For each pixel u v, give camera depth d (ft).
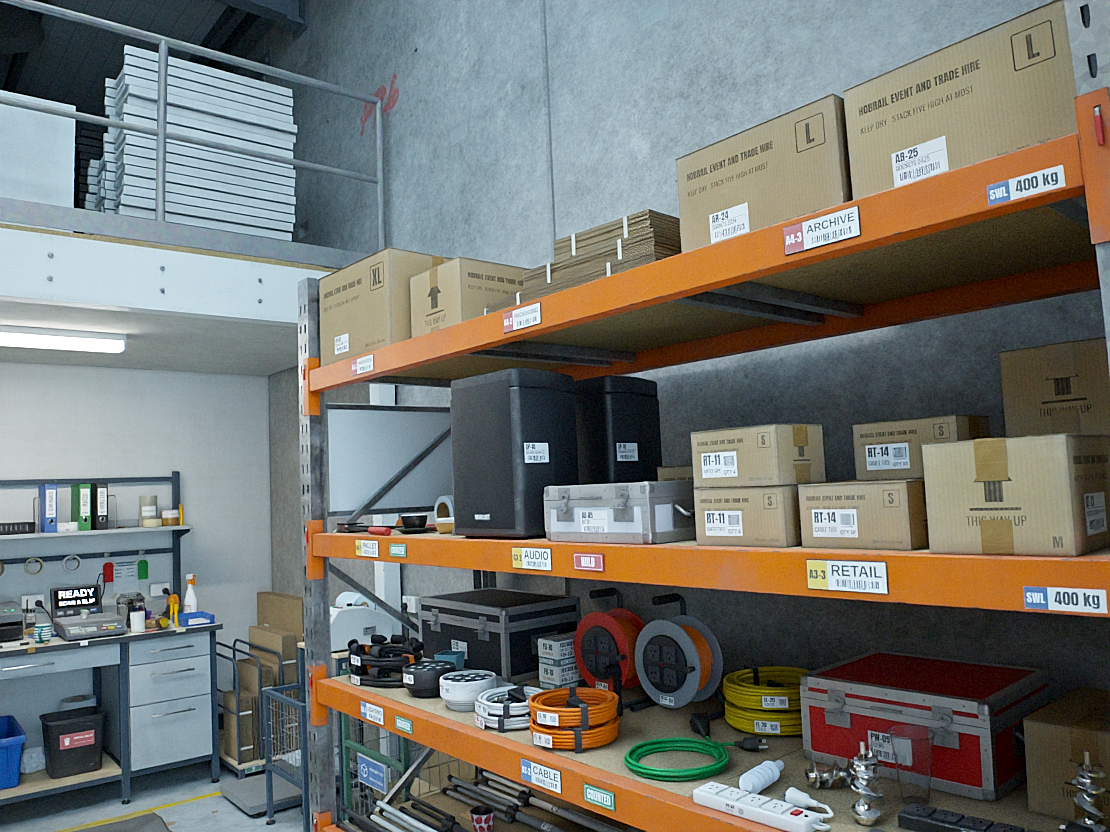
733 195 5.683
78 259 11.296
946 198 4.267
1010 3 6.837
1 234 10.699
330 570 10.191
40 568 15.404
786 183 5.356
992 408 6.917
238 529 18.206
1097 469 4.161
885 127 4.853
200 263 12.404
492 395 7.435
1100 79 3.713
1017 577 3.957
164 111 12.309
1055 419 4.959
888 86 4.838
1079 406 4.861
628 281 6.029
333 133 16.729
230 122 14.283
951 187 4.247
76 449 16.242
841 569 4.670
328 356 10.009
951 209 4.246
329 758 9.916
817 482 5.480
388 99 15.013
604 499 6.345
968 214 4.180
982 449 4.172
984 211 4.125
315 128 17.407
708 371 9.261
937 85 4.603
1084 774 4.637
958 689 5.714
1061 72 4.082
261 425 18.774
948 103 4.551
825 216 4.799
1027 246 5.577
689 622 7.954
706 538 5.662
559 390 7.729
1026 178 3.962
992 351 6.927
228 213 14.074
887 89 4.843
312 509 10.051
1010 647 6.747
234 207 14.165
